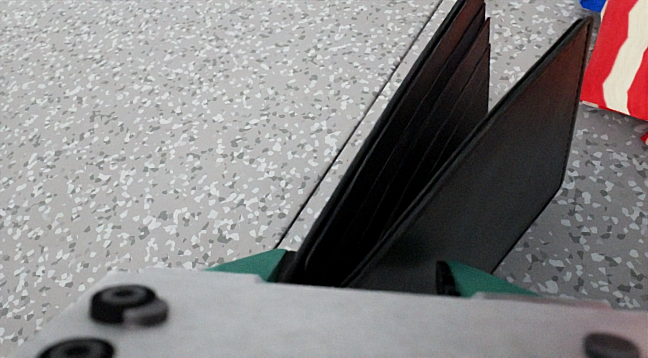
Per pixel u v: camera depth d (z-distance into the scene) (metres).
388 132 0.144
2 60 0.327
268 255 0.134
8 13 0.363
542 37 0.268
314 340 0.071
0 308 0.212
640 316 0.081
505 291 0.112
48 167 0.260
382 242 0.120
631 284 0.182
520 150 0.159
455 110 0.180
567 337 0.074
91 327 0.073
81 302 0.080
